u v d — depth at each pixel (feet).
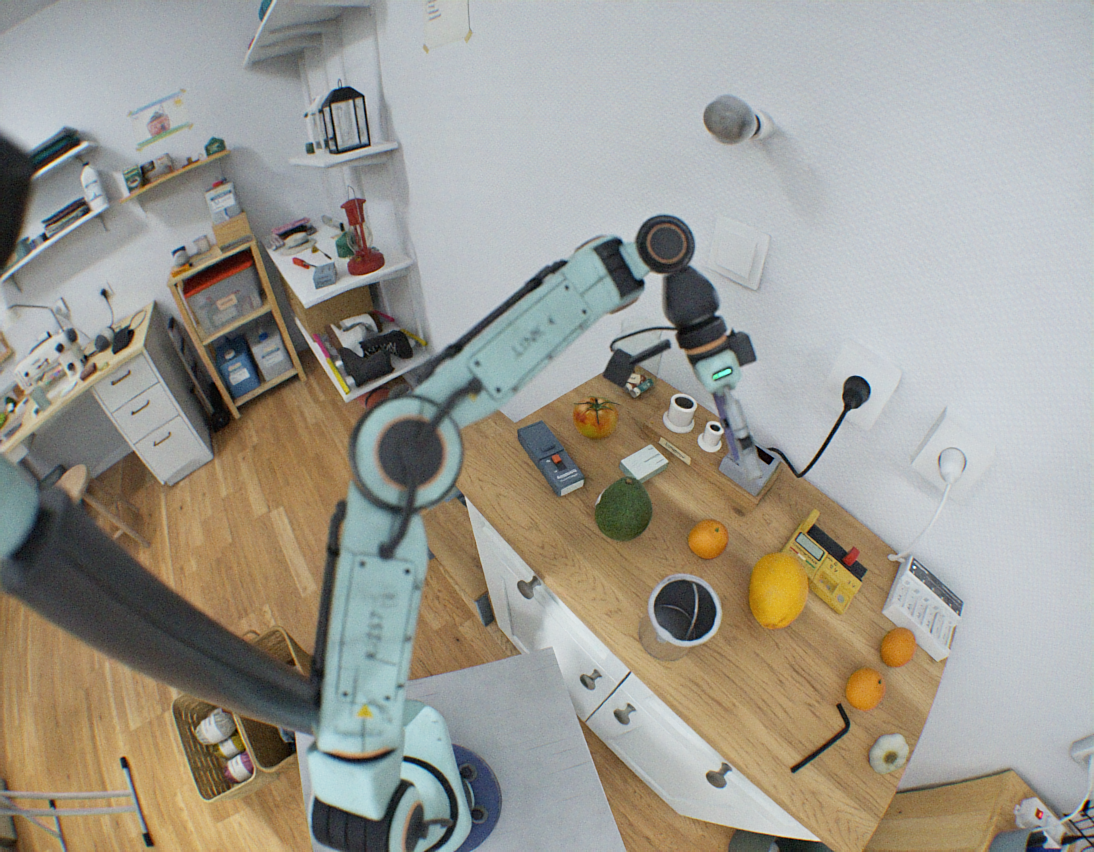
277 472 5.550
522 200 2.594
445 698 1.792
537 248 2.749
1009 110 0.425
